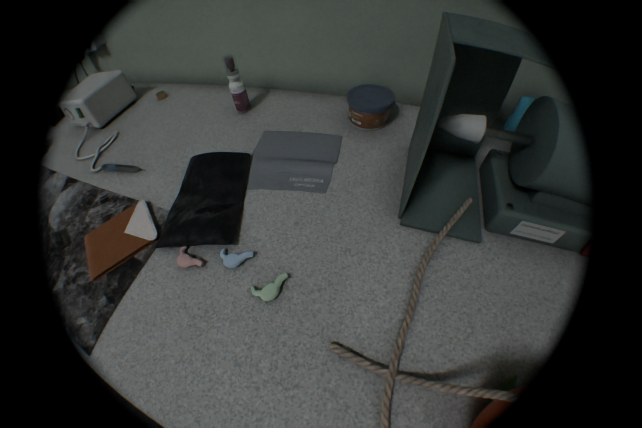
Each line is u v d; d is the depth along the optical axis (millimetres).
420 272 263
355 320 245
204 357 231
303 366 223
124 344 238
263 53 490
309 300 261
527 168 242
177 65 578
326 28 415
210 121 487
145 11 470
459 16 228
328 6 384
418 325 237
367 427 188
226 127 468
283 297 265
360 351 227
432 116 200
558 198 242
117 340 241
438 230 294
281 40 457
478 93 292
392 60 423
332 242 301
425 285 261
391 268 276
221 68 550
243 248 305
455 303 247
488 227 287
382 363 219
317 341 236
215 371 223
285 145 420
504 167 299
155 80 641
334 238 305
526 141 238
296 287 270
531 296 240
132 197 373
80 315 256
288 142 425
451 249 284
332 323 245
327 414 197
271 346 235
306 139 427
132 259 303
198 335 244
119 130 506
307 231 313
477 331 227
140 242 309
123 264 299
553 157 198
